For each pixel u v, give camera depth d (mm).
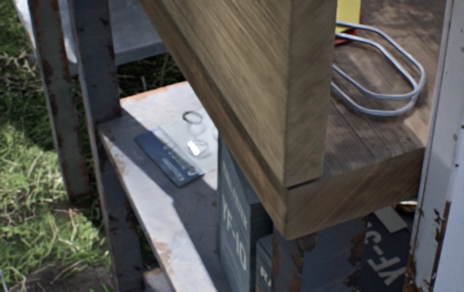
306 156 335
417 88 379
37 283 1362
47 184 1516
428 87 389
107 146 925
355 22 417
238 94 362
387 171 363
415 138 366
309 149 333
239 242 698
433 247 379
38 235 1433
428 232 380
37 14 1215
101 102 931
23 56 1777
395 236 609
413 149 362
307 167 340
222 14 351
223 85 378
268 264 605
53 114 1348
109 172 1005
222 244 776
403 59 404
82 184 1474
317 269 420
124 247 1104
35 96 1686
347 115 377
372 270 588
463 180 381
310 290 430
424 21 426
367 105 381
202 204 862
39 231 1439
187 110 962
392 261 593
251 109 352
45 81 1301
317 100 317
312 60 302
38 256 1401
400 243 604
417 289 407
